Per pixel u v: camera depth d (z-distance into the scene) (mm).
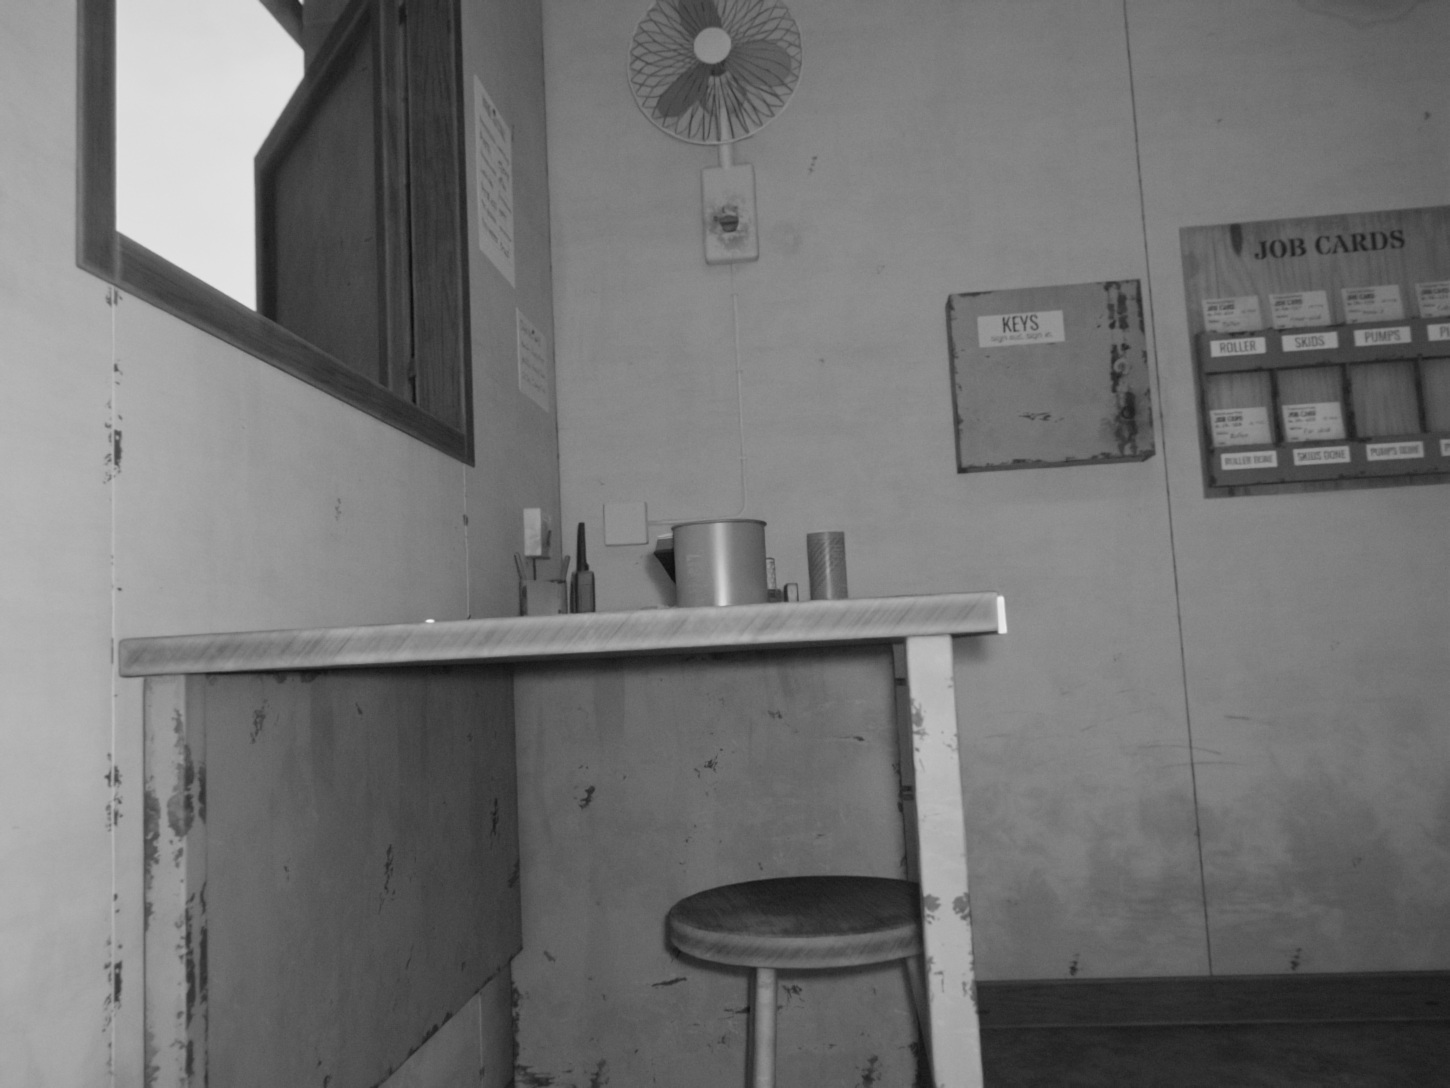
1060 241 2314
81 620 841
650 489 2354
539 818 1764
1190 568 2231
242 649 844
